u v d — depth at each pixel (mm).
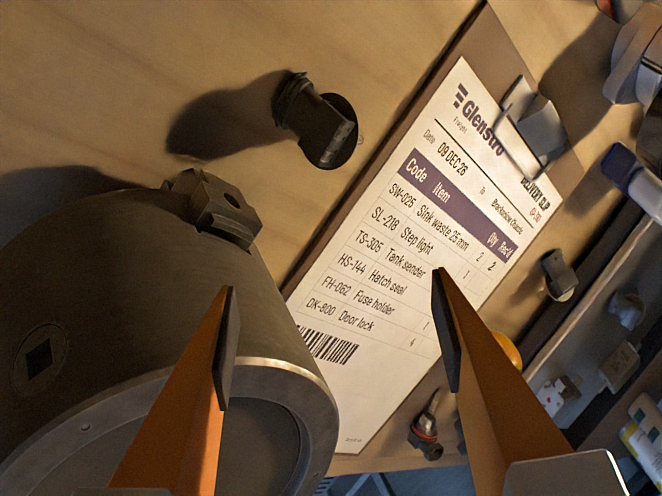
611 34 369
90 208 201
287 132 279
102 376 155
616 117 437
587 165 455
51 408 150
